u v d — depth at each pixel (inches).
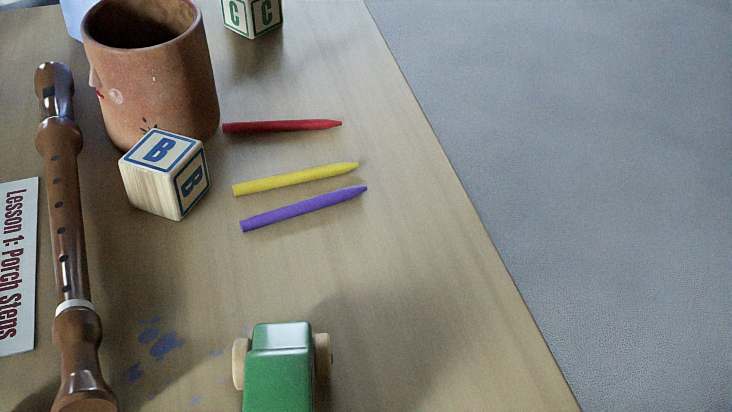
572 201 47.78
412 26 64.64
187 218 18.14
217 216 18.21
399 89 22.43
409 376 14.80
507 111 55.20
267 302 16.19
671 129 53.76
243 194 18.74
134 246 17.41
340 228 17.93
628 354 38.82
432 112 55.00
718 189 48.82
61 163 18.11
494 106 55.66
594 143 52.40
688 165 50.67
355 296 16.34
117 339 15.40
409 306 16.15
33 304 16.00
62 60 23.54
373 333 15.59
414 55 61.02
